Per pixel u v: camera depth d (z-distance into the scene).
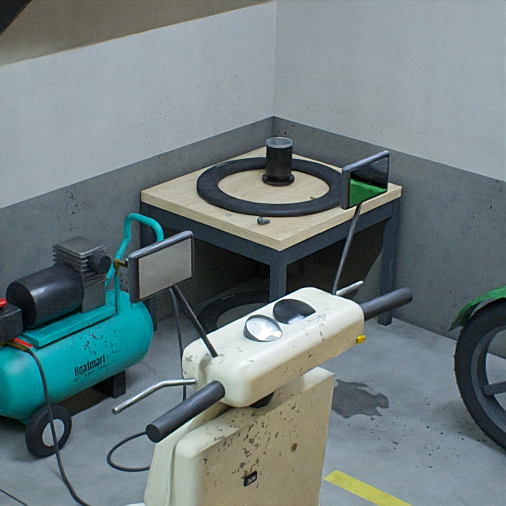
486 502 3.555
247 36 4.435
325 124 4.516
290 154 4.283
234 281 4.756
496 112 4.056
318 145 4.564
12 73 3.700
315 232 4.020
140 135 4.169
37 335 3.664
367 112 4.383
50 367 3.664
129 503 3.510
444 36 4.100
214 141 4.454
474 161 4.161
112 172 4.118
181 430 2.277
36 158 3.858
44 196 3.924
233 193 4.233
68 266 3.747
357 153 4.461
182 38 4.193
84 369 3.756
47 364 3.659
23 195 3.859
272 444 2.317
